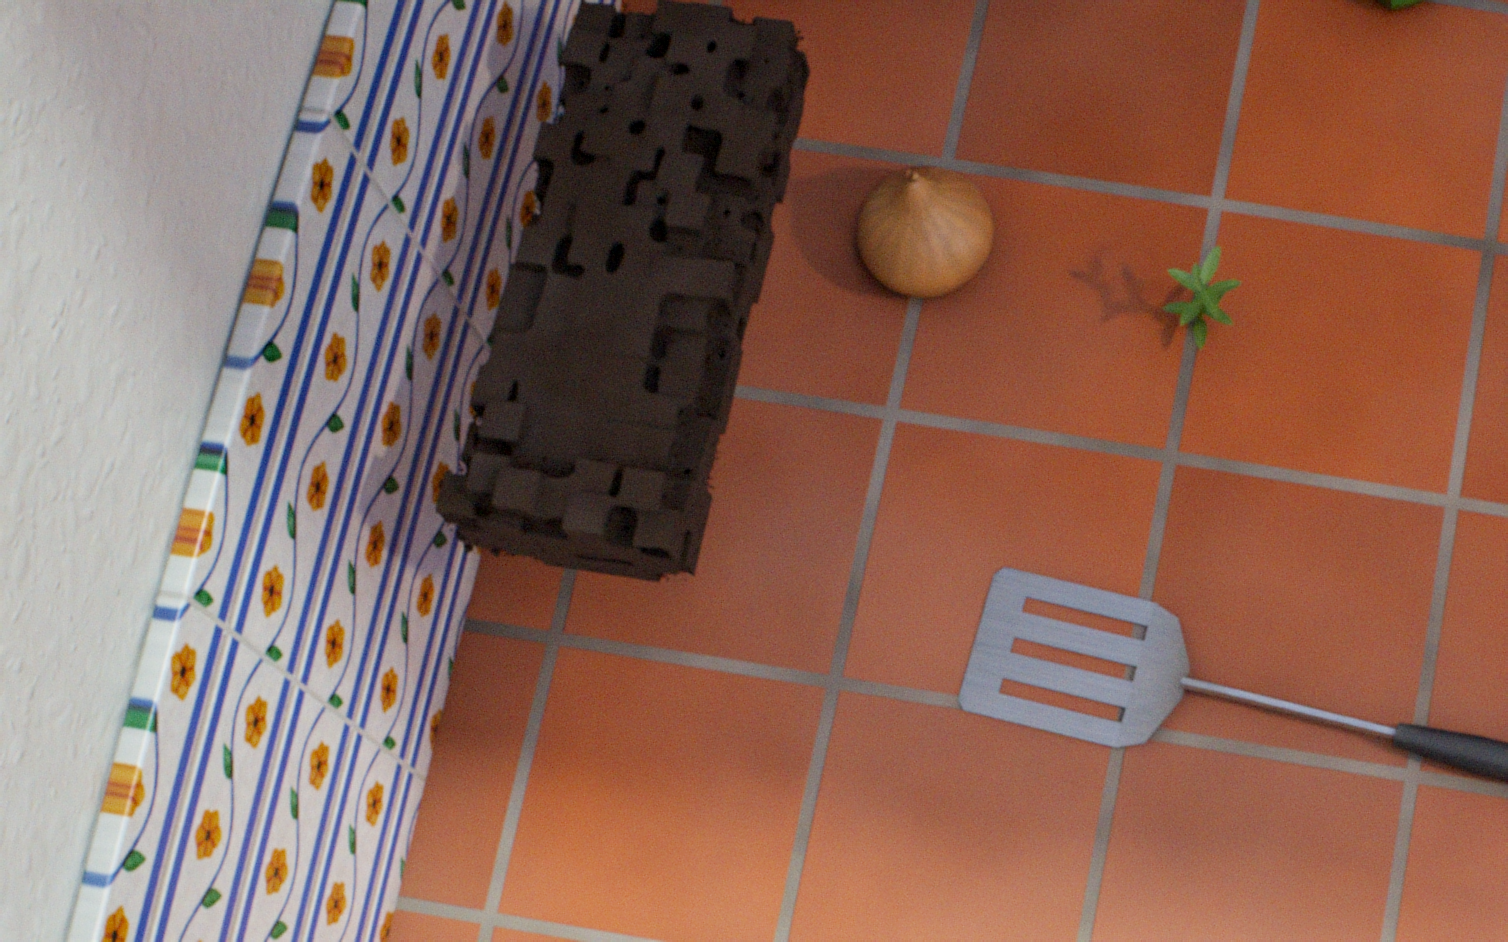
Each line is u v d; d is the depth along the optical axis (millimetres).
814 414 1121
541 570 1103
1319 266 1139
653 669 1093
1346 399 1123
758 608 1100
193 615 815
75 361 727
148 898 816
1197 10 1169
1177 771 1083
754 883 1071
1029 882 1072
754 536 1107
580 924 1067
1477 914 1070
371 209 906
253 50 807
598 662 1094
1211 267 1081
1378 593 1102
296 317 856
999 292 1135
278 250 836
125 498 777
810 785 1081
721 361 955
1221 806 1080
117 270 743
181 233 781
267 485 858
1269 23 1168
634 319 936
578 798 1080
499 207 1045
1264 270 1138
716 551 1106
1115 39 1165
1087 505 1111
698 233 947
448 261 996
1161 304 1134
